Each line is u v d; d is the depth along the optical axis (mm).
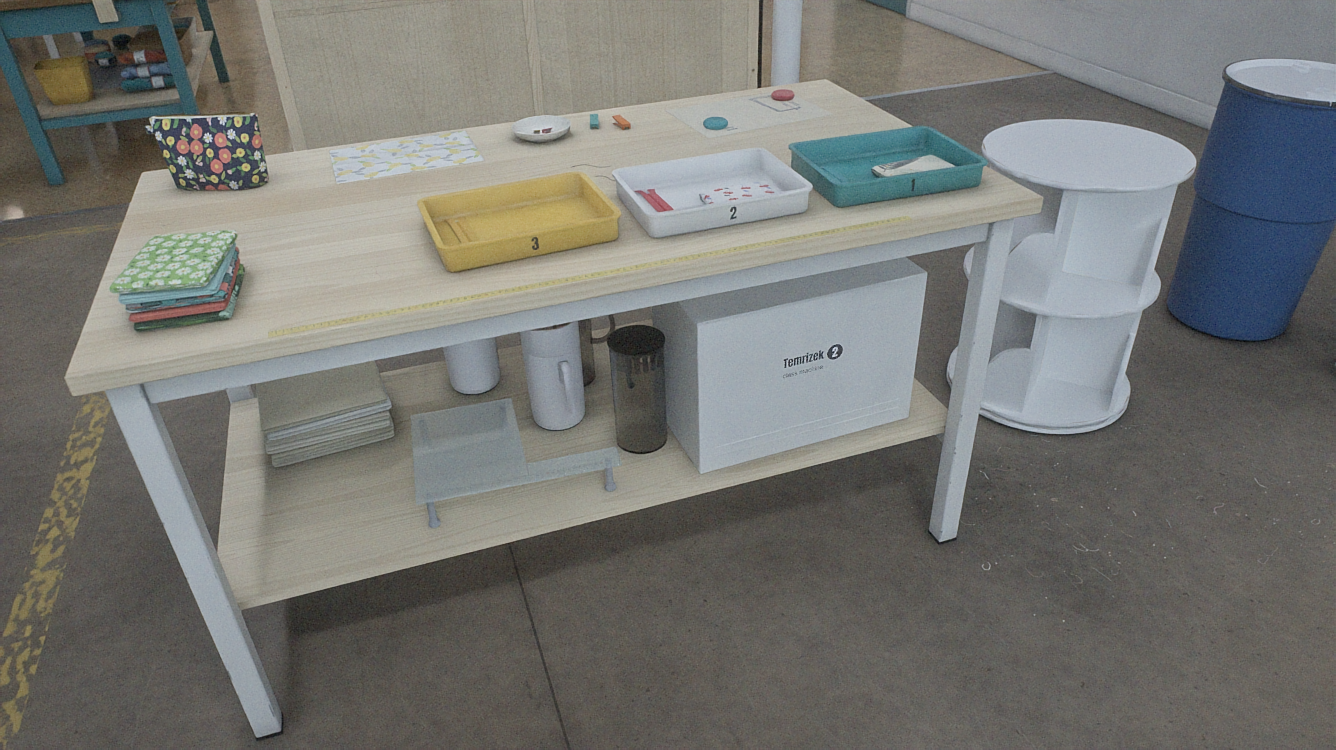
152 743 1666
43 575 2034
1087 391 2421
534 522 1696
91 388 1215
